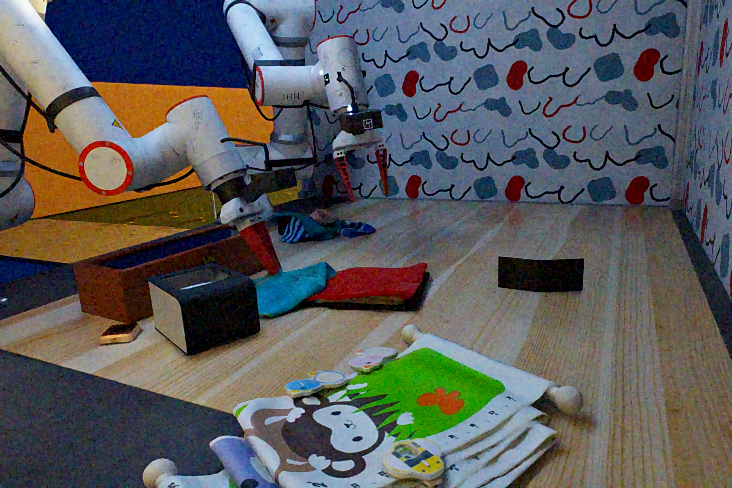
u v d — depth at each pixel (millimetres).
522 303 750
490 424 440
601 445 427
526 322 682
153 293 695
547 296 773
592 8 1375
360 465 401
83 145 725
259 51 1083
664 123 1362
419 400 491
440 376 523
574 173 1492
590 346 605
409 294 730
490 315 712
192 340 630
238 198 832
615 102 1403
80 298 800
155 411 514
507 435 425
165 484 367
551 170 1519
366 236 1226
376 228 1309
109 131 732
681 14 1291
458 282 858
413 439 415
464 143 1618
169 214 7019
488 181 1612
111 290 749
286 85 1031
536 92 1488
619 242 1058
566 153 1489
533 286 794
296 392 495
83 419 506
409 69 1643
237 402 522
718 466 395
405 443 411
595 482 385
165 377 582
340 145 988
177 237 942
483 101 1562
